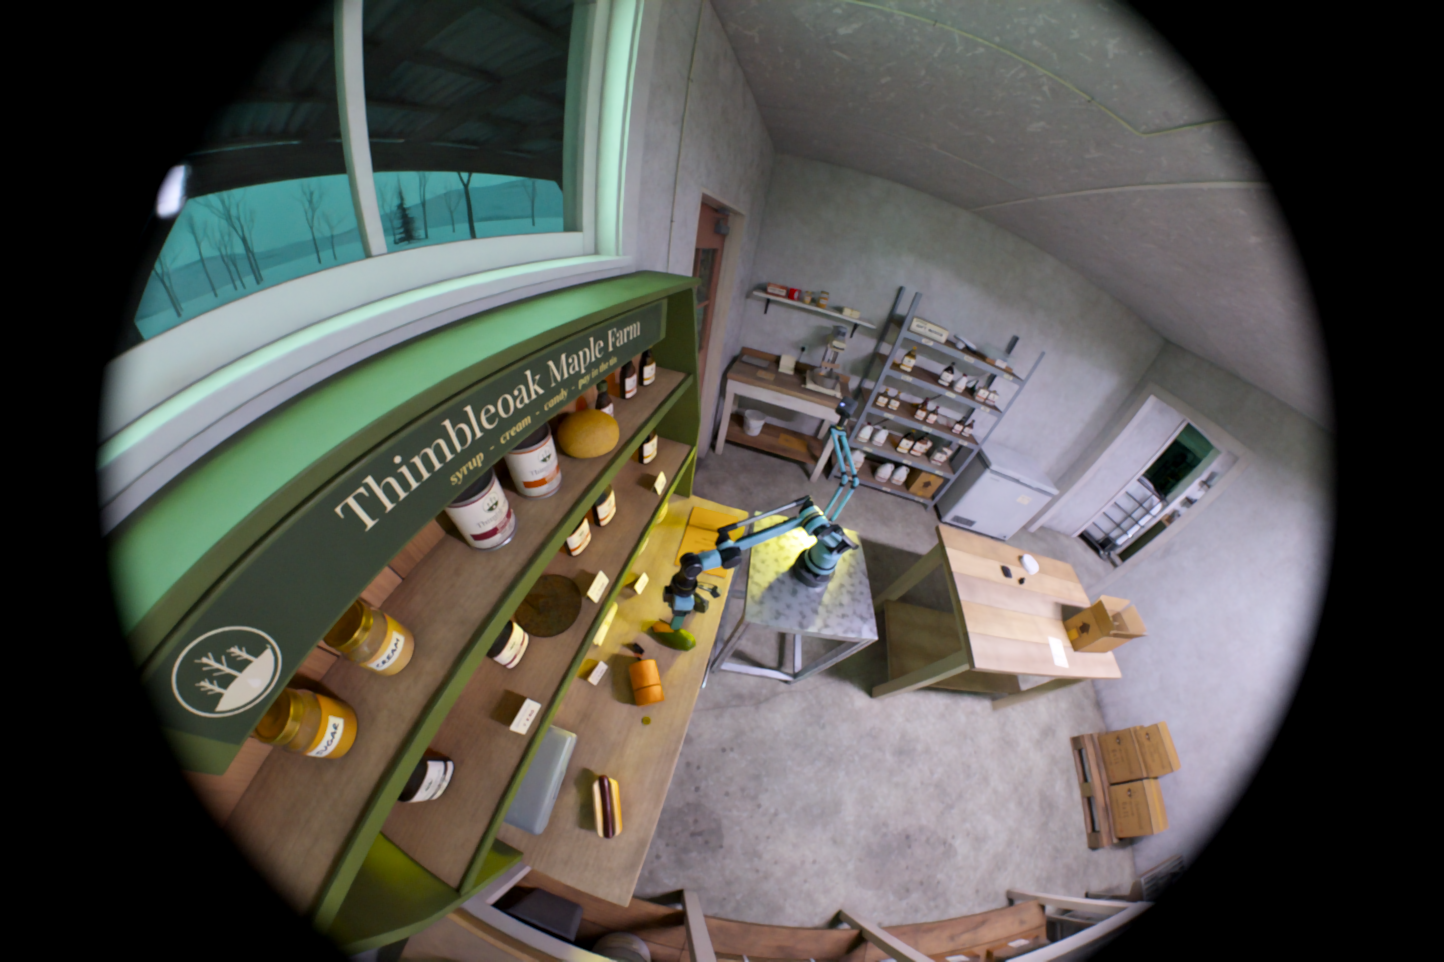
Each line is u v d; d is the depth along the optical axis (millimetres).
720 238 1599
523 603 578
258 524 83
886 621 1719
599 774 542
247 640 70
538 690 463
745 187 1359
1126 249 742
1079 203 699
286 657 95
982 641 949
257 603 81
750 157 1241
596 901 539
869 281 2130
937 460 2552
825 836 920
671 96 503
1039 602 1110
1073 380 1952
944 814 947
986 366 1868
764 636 1725
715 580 1025
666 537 1127
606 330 433
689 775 1110
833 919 607
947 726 1334
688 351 876
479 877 225
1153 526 2323
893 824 942
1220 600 677
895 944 362
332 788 115
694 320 812
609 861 394
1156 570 1244
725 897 696
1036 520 2760
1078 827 674
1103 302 1478
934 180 1311
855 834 920
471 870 203
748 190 1432
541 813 404
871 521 2619
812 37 476
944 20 266
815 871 791
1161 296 840
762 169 1544
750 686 1489
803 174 1758
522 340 280
